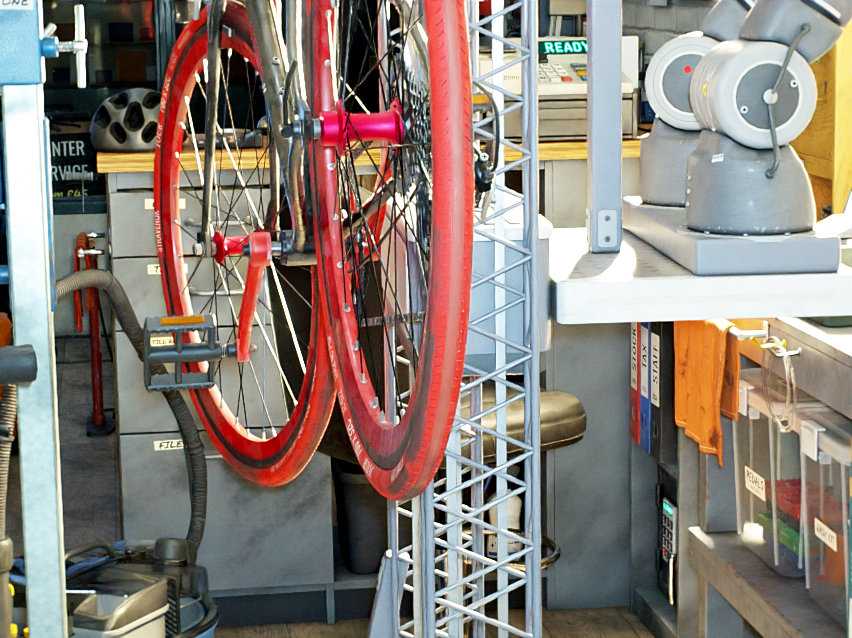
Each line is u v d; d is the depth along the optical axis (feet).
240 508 14.975
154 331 7.756
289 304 12.812
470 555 7.233
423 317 6.317
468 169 5.175
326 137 6.177
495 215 7.045
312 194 7.275
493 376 6.965
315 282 8.694
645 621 15.113
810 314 7.243
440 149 5.163
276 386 14.872
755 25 7.293
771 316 7.231
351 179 7.468
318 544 15.110
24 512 7.446
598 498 15.451
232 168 14.528
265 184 16.124
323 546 15.118
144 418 14.760
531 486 7.045
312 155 7.272
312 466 15.008
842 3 7.255
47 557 7.485
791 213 7.261
